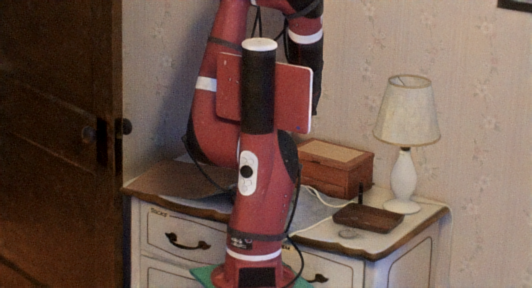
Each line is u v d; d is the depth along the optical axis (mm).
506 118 3876
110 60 4033
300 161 3990
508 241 3974
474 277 4058
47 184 4460
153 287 4091
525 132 3860
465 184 3992
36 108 4419
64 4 4178
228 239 3415
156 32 4375
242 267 3382
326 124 4163
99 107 4126
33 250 4614
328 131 4167
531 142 3859
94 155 4199
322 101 4149
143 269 4096
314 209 3860
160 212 3994
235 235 3383
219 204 3901
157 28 4369
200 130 3467
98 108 4131
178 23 4326
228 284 3407
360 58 4049
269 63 3268
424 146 4024
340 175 3921
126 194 4009
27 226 4616
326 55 4101
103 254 4263
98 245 4277
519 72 3822
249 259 3387
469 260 4051
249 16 4194
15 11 4415
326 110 4151
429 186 4050
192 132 3482
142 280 4110
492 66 3856
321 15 3537
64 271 4478
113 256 4220
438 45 3918
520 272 3981
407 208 3876
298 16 3496
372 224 3784
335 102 4128
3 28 4496
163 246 4022
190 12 4293
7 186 4674
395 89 3763
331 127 4158
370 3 3986
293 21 3528
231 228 3395
